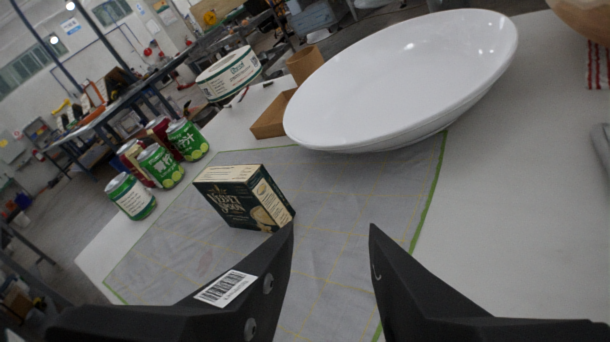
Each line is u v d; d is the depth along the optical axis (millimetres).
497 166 296
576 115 289
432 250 265
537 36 428
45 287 1665
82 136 8410
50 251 3379
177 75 10637
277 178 478
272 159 536
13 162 7080
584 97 299
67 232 3560
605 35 264
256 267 89
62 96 7962
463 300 72
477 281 226
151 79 3141
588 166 243
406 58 526
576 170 247
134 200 590
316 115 513
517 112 335
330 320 261
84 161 5550
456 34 462
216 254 409
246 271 87
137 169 682
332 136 458
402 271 86
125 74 3312
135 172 687
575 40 376
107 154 4908
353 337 240
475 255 242
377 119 439
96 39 8570
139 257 506
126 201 582
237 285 80
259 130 609
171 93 7833
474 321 56
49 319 1778
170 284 408
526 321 51
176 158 755
